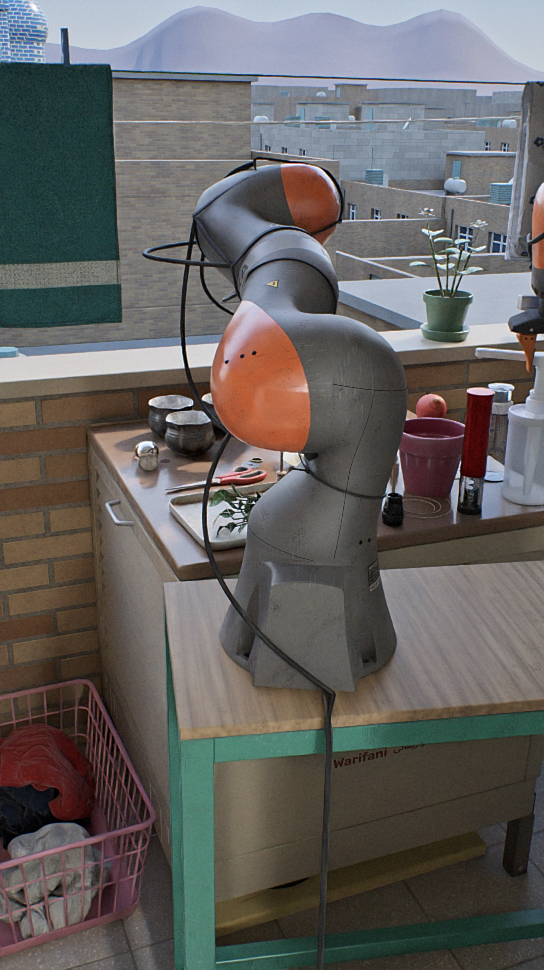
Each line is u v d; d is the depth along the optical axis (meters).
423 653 1.288
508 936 1.815
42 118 1.548
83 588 2.369
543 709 1.197
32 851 1.947
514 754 1.979
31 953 1.901
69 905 1.922
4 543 2.255
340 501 1.178
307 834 1.844
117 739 2.127
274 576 1.170
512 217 1.965
